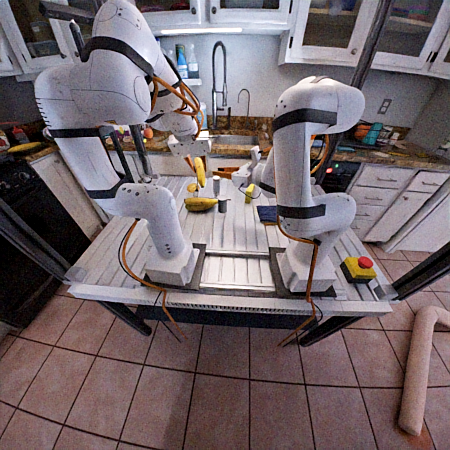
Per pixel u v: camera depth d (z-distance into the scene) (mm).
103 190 316
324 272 427
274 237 657
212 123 1449
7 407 727
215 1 808
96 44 182
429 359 866
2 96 1175
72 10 413
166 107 344
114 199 334
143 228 704
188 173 1235
